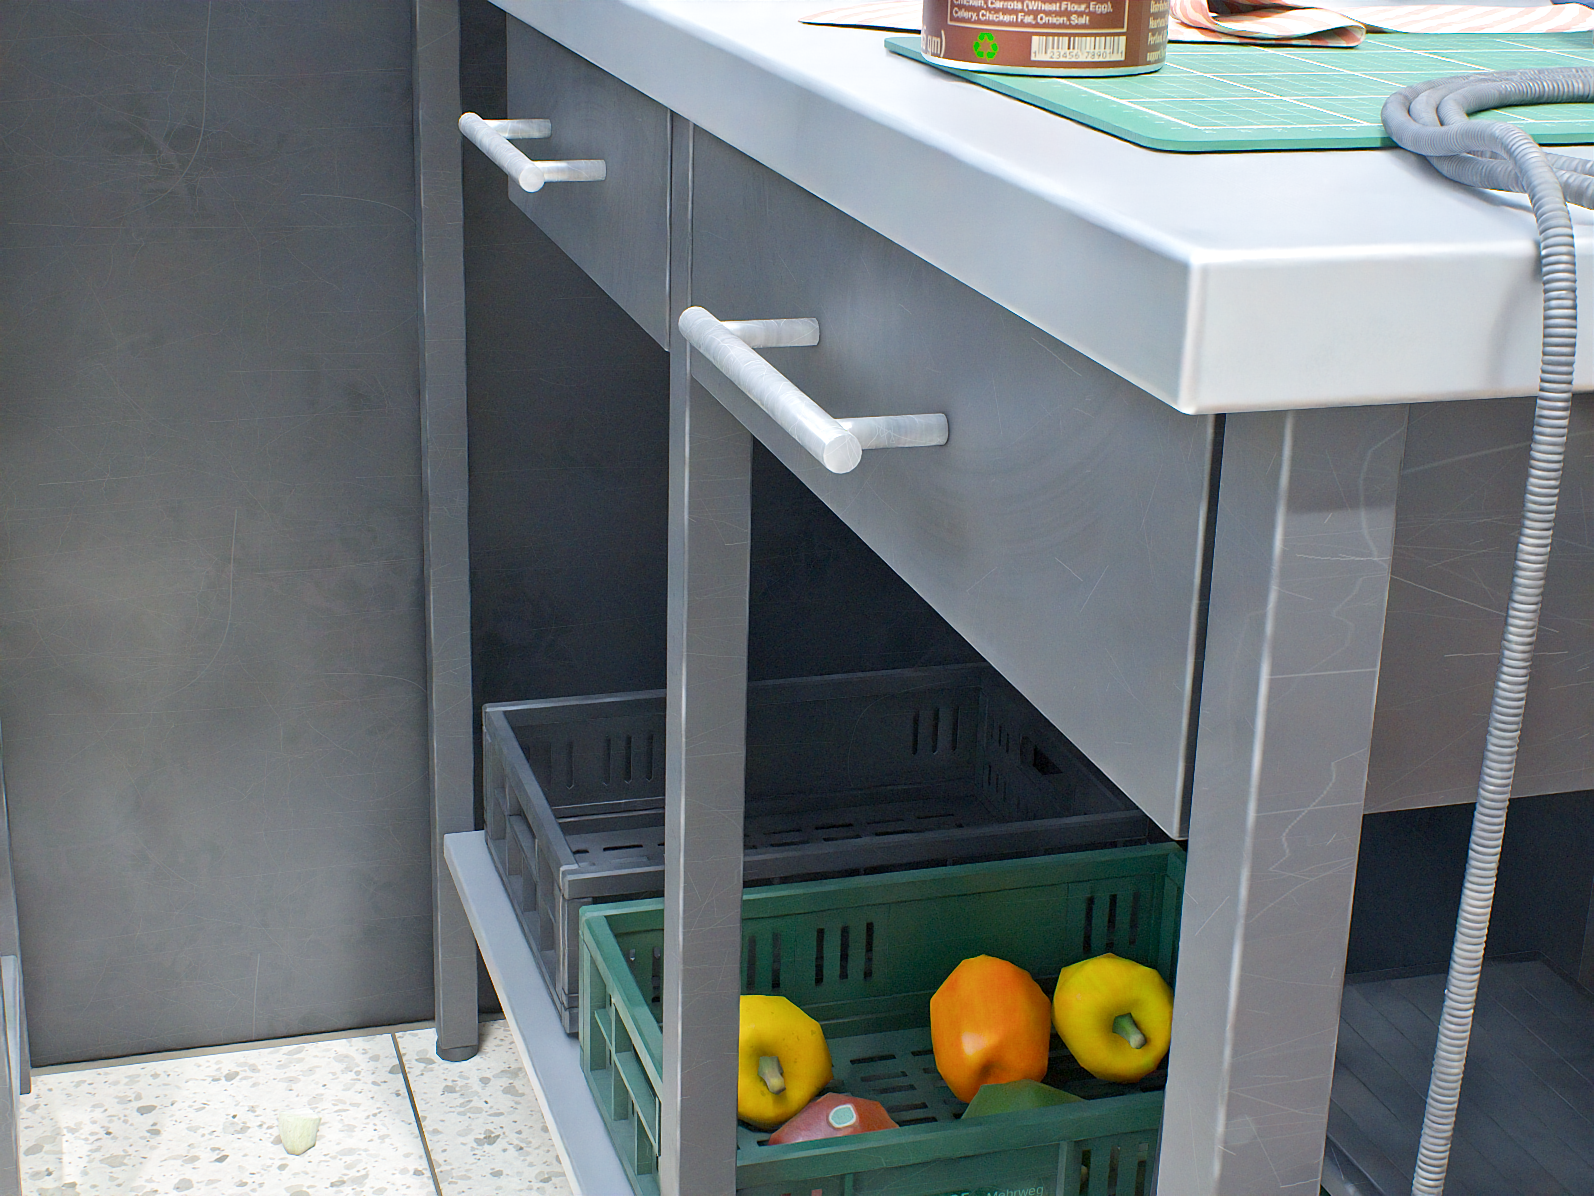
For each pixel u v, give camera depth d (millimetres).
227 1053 1940
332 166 1749
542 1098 1521
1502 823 541
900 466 767
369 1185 1769
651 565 1922
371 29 1726
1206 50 794
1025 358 662
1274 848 558
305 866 1920
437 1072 1921
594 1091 1488
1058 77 719
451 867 1836
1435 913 1581
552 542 1892
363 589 1860
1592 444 584
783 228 870
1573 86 692
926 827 1902
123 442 1770
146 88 1695
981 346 692
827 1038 1563
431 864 1951
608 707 1816
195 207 1731
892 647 2008
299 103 1728
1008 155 602
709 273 973
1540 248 516
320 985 1958
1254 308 500
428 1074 1918
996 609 696
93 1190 1754
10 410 1739
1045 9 709
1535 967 1193
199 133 1715
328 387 1801
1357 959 1683
